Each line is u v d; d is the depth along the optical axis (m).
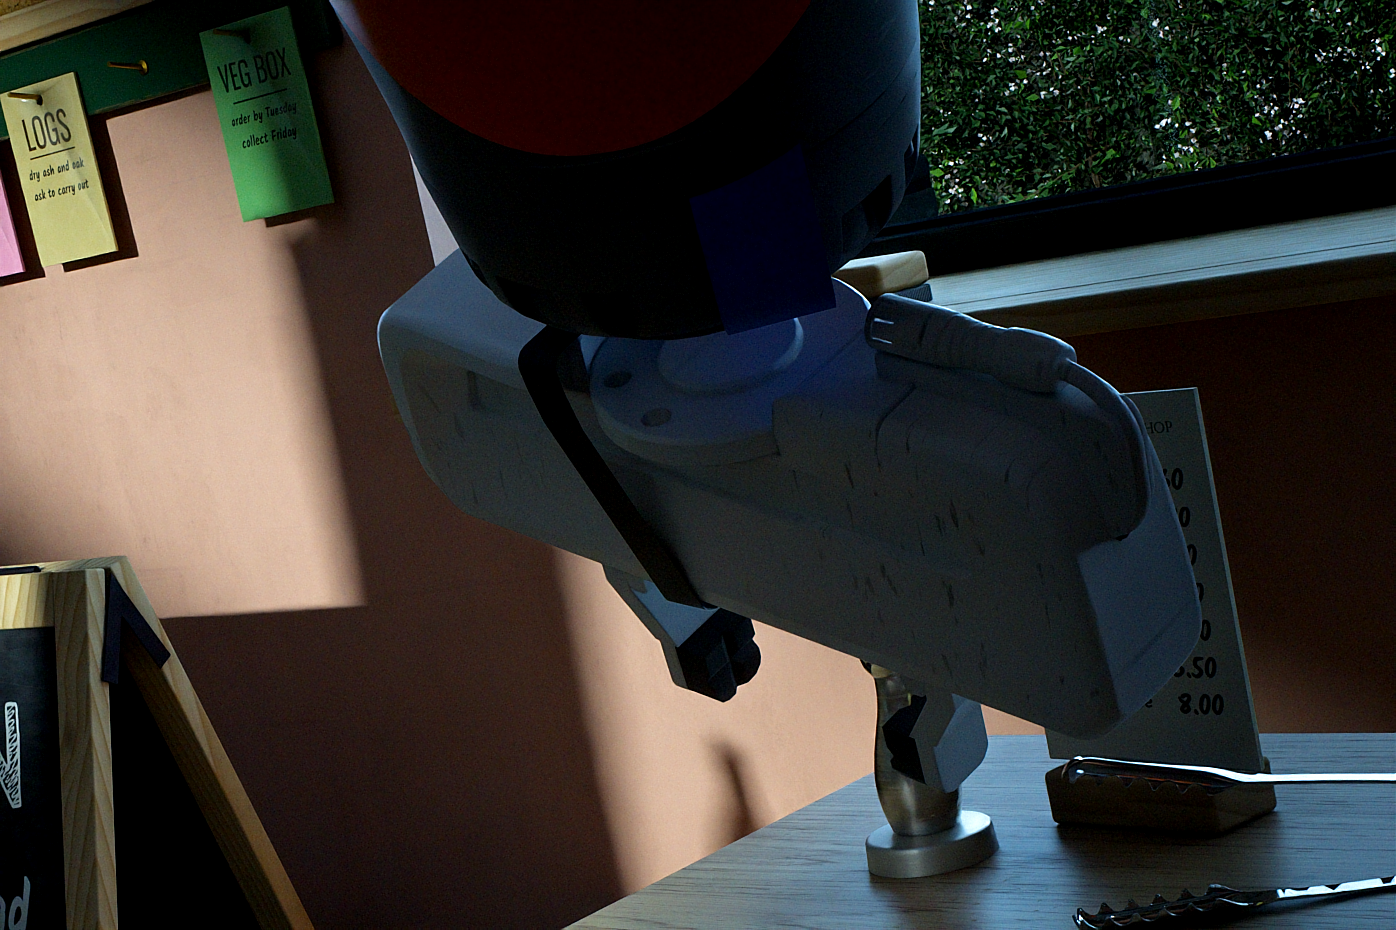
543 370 0.630
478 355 0.648
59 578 2.054
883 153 0.558
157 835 2.215
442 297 0.664
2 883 2.134
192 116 2.282
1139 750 1.096
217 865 2.180
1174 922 0.973
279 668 2.415
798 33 0.524
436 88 0.540
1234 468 1.694
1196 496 1.037
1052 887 1.047
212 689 2.492
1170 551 0.581
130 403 2.454
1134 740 1.097
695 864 1.190
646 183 0.541
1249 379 1.669
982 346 0.560
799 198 0.542
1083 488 0.562
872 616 0.620
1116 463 0.553
